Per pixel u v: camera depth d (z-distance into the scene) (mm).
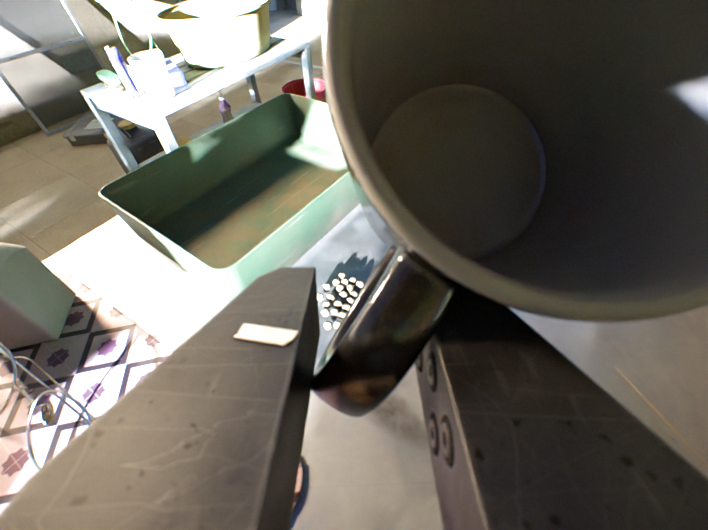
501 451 50
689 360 221
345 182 293
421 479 184
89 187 1896
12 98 2246
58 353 244
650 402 205
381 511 175
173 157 331
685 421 197
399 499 178
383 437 199
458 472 54
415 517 173
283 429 57
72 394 223
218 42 1395
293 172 385
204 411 56
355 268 289
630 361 223
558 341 235
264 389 60
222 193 364
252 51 1513
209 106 2560
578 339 235
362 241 310
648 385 212
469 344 69
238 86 2803
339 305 255
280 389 60
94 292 281
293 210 339
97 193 1853
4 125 2263
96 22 2462
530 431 53
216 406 57
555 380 62
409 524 171
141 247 319
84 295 279
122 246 321
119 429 54
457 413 56
